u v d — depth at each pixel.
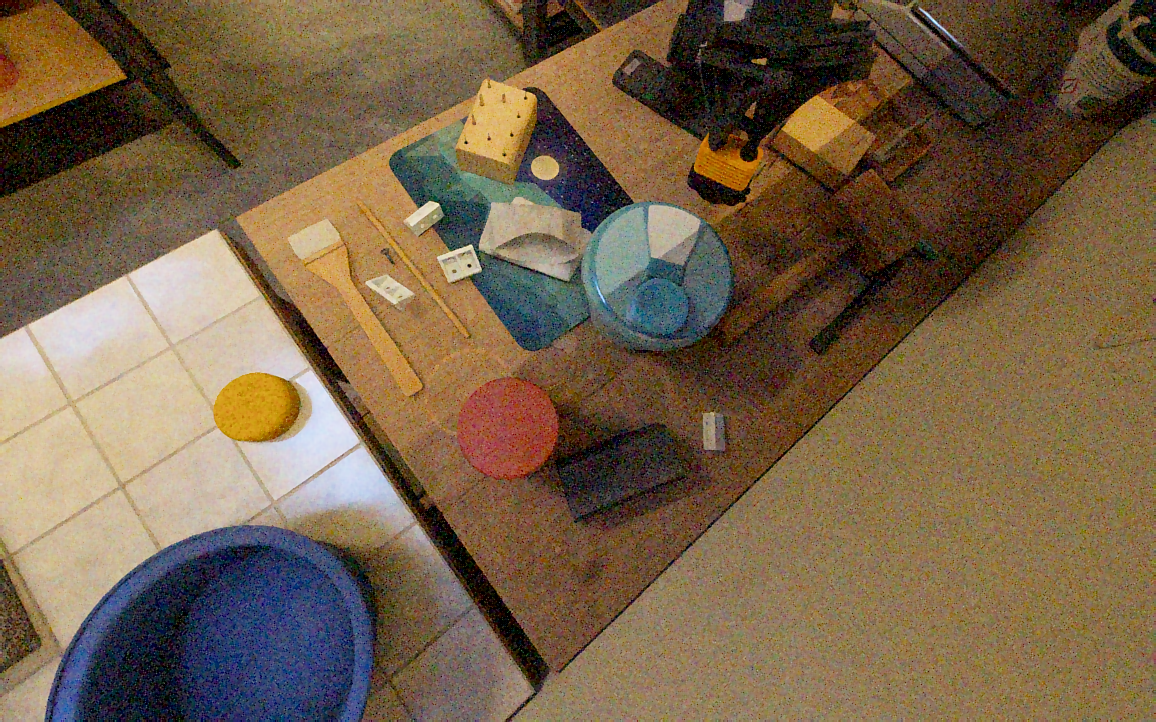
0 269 1.228
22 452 0.408
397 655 0.408
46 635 0.377
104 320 0.446
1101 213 0.488
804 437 0.516
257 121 1.443
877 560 0.270
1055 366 0.314
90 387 0.429
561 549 0.449
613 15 1.083
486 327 0.497
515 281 0.511
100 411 0.425
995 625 0.190
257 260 1.330
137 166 1.353
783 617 0.283
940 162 0.652
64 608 0.384
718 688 0.268
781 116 0.376
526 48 1.585
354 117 1.495
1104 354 0.290
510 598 0.432
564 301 0.513
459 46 1.626
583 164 0.564
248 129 1.432
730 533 0.434
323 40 1.554
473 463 0.365
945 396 0.380
